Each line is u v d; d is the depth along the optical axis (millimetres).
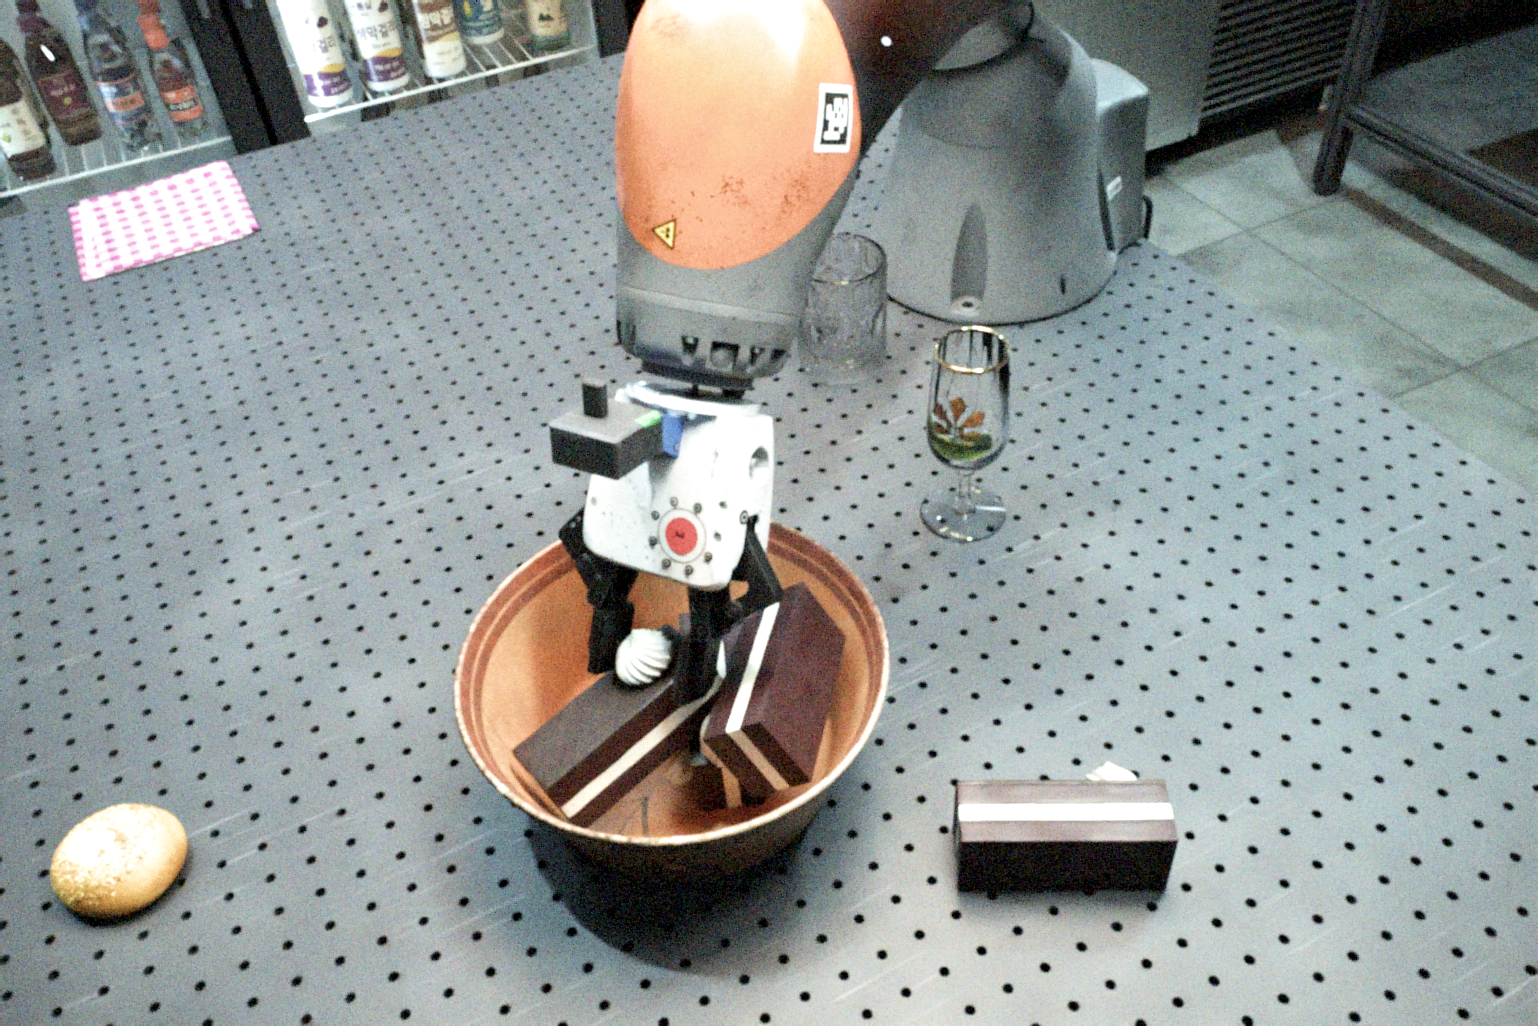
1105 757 806
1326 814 766
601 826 784
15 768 856
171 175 1471
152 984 735
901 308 1183
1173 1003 696
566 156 1446
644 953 729
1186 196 2985
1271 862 745
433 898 763
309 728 864
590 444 621
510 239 1320
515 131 1499
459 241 1323
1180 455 1009
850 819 784
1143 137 1177
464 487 1037
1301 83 3046
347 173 1448
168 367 1189
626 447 621
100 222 1391
